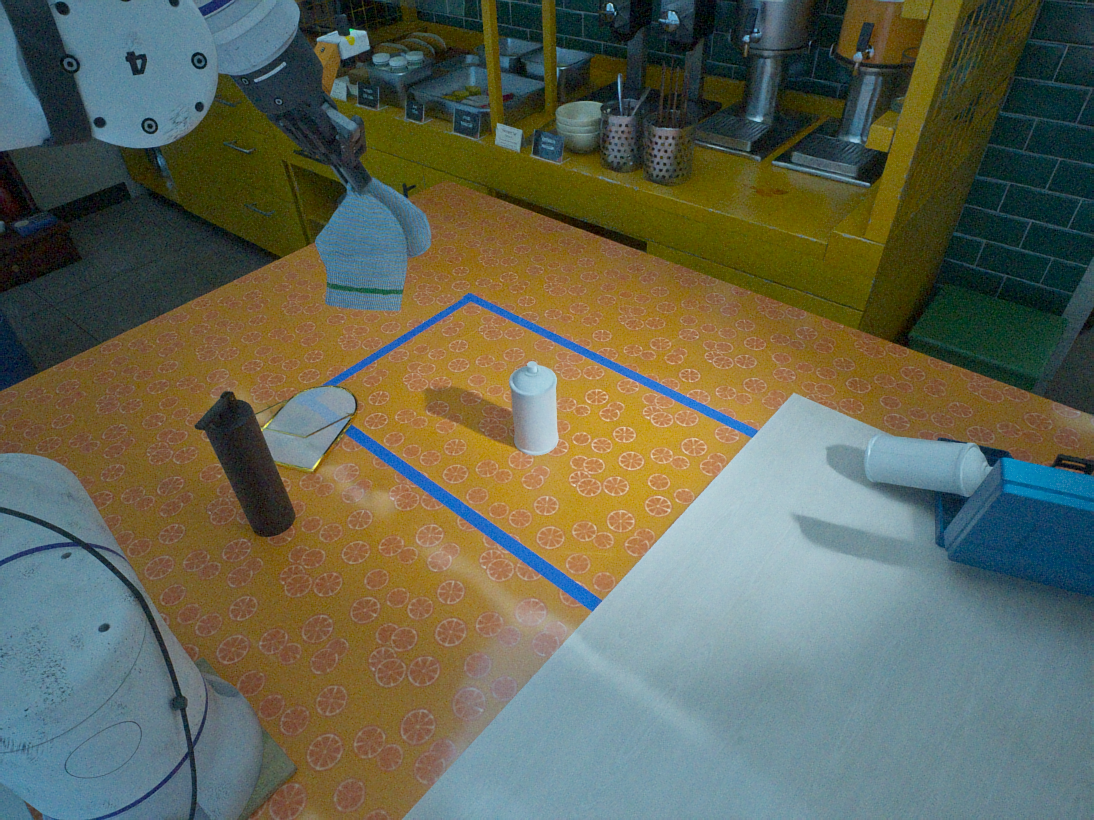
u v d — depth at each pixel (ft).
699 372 3.945
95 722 1.775
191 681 2.134
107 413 3.914
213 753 2.225
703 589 2.898
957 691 2.540
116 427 3.823
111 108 1.330
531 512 3.253
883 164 5.279
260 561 3.117
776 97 5.794
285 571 3.071
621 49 7.255
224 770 2.249
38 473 2.350
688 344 4.140
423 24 8.555
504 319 4.415
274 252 9.833
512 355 4.138
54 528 1.788
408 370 4.077
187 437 3.738
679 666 2.656
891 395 3.733
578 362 4.061
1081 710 2.472
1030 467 2.371
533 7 7.662
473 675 2.677
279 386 4.022
